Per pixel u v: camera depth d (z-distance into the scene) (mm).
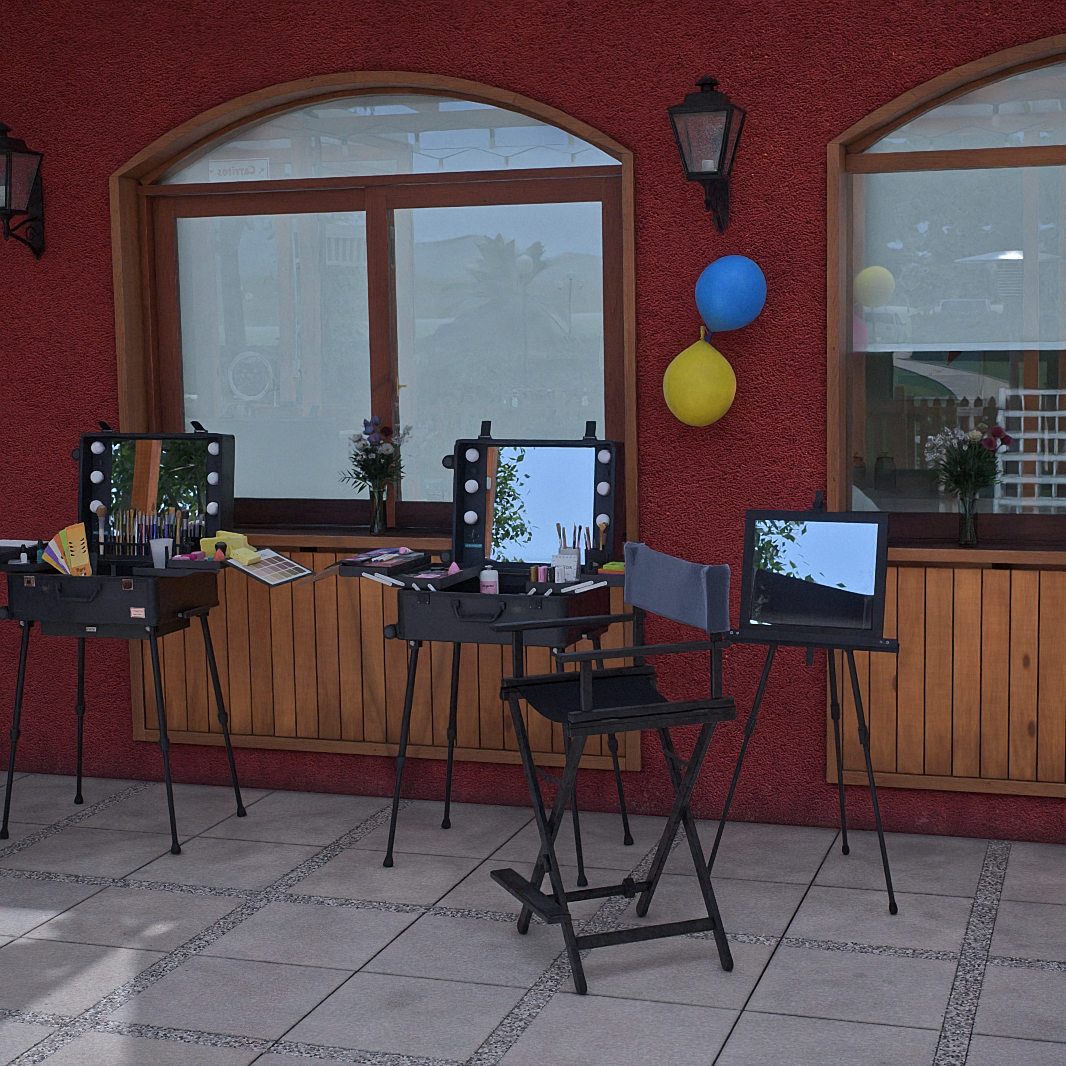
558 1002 4752
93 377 6994
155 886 5796
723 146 5852
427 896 5641
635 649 4747
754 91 6098
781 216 6117
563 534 5999
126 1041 4545
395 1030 4584
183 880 5850
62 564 6295
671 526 6357
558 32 6281
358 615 6749
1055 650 5989
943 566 6088
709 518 6312
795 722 6300
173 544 6499
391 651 6724
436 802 6733
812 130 6054
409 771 6773
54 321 7019
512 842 6203
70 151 6914
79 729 6734
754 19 6071
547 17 6286
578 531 5969
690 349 6076
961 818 6161
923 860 5917
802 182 6083
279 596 6840
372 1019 4659
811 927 5296
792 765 6321
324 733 6847
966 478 6045
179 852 6138
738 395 6231
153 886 5796
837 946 5133
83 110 6877
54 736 7232
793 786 6328
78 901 5657
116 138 6848
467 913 5479
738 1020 4613
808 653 5561
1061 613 5970
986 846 6058
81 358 7001
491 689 6619
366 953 5146
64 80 6887
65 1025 4666
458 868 5921
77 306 6980
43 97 6923
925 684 6134
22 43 6924
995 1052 4384
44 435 7090
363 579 6726
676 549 6360
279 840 6279
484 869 5907
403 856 6064
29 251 7017
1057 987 4793
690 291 6241
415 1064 4377
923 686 6136
